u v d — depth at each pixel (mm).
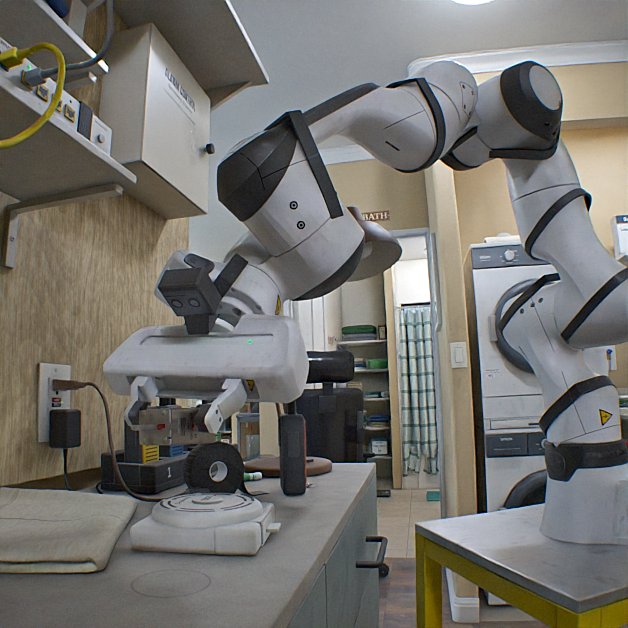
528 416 2217
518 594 548
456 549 688
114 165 556
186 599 333
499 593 584
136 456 752
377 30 2181
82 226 801
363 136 599
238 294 497
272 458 944
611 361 2758
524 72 616
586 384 668
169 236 1108
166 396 461
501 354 2286
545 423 716
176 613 309
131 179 592
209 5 909
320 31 2188
